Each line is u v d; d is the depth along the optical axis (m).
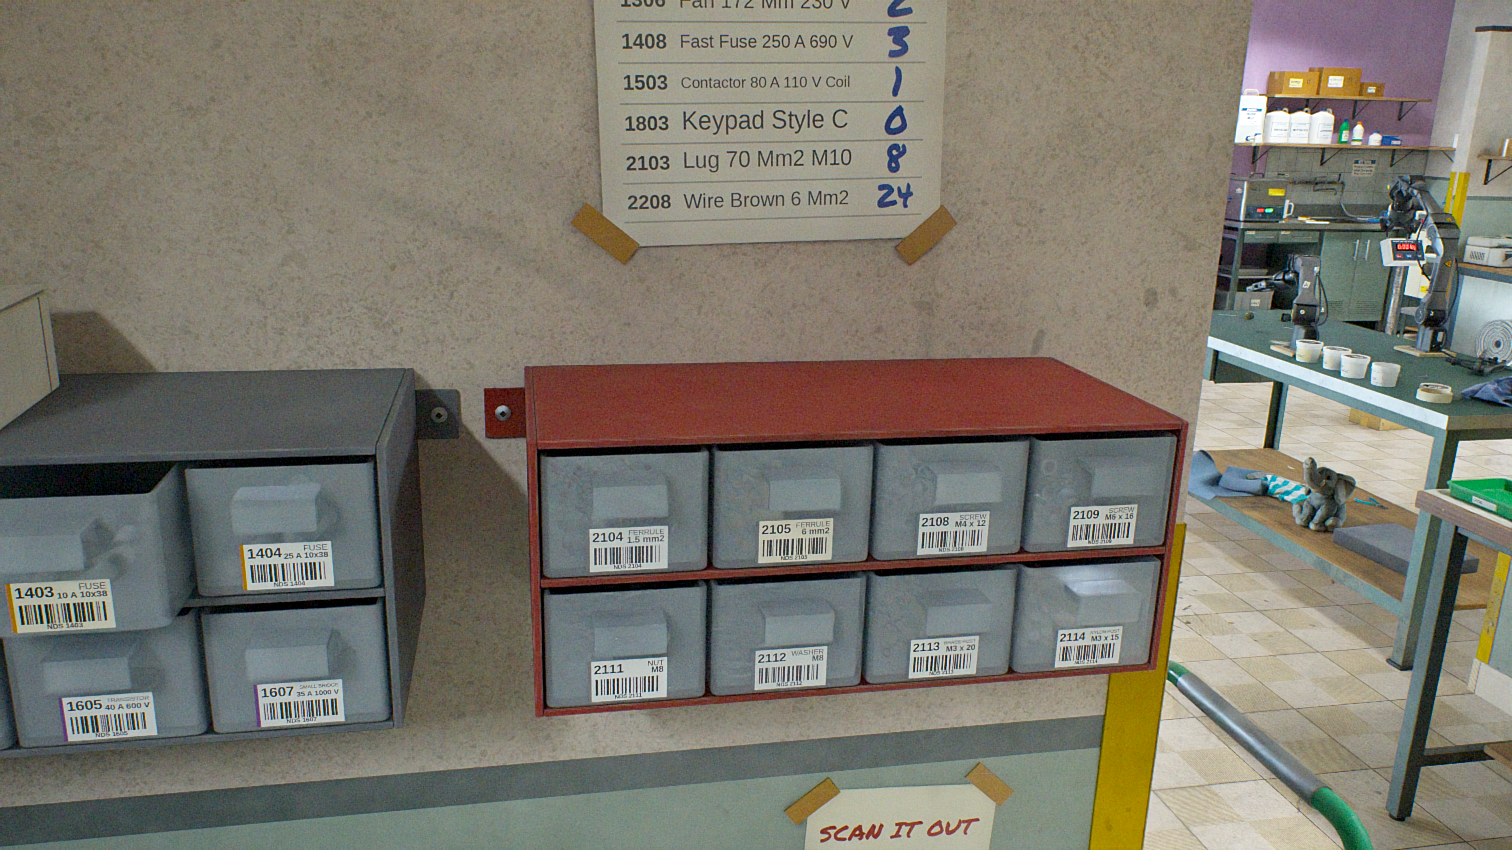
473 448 0.638
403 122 0.586
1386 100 8.885
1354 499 4.364
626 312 0.635
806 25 0.610
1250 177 8.583
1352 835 1.078
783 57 0.612
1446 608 2.545
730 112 0.614
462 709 0.679
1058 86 0.649
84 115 0.557
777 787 0.737
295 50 0.567
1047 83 0.647
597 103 0.602
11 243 0.566
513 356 0.629
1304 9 8.776
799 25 0.609
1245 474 4.602
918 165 0.643
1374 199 9.324
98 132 0.560
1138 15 0.647
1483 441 5.981
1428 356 3.989
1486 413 3.224
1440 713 3.195
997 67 0.639
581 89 0.599
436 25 0.577
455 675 0.673
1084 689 0.763
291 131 0.577
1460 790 2.826
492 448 0.641
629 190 0.615
